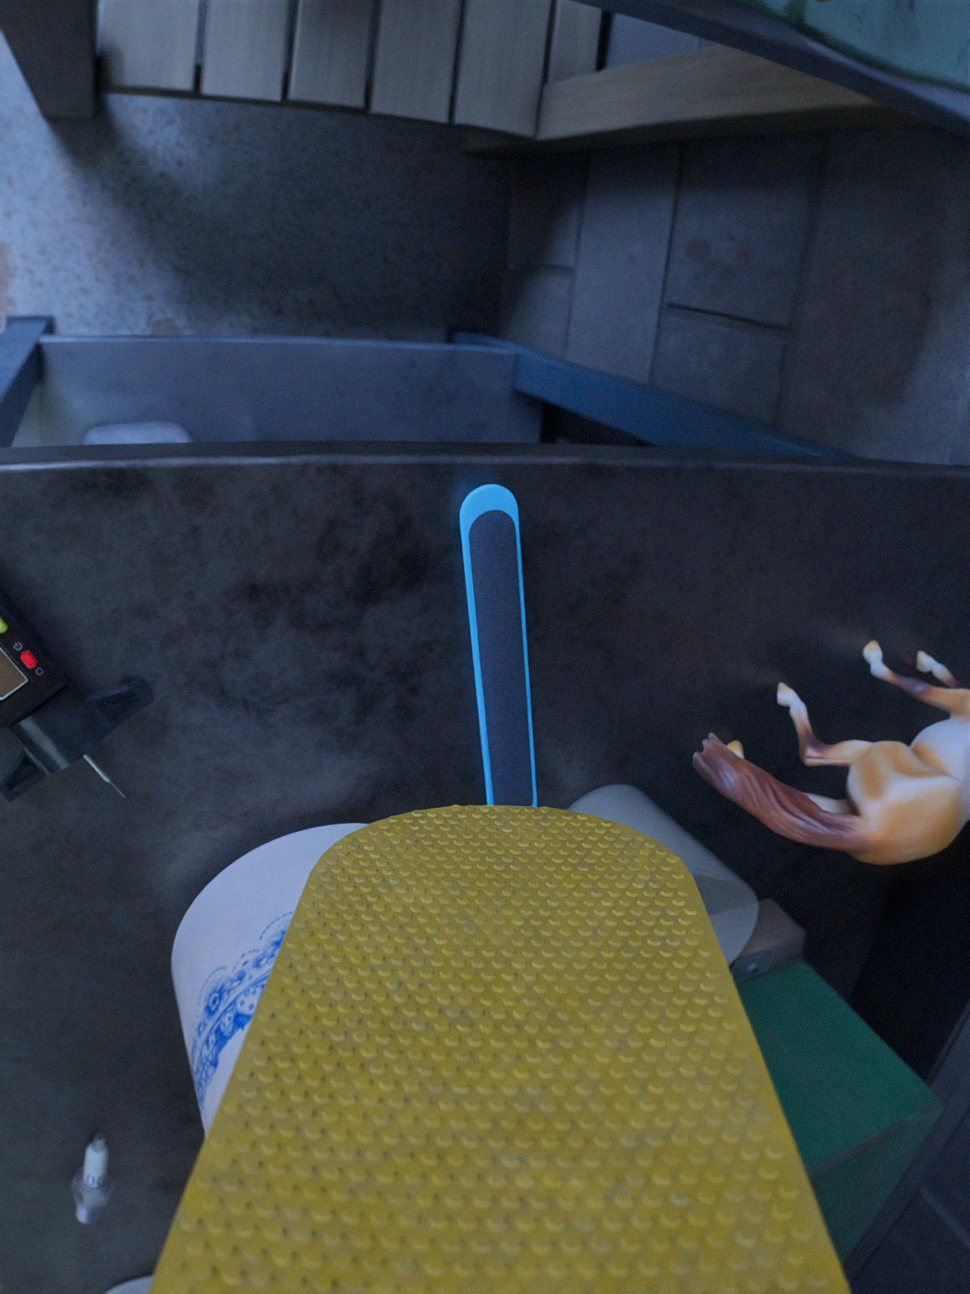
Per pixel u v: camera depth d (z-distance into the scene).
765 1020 0.488
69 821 0.345
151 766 0.351
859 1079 0.447
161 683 0.339
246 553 0.333
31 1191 0.417
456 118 0.886
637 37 0.877
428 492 0.354
